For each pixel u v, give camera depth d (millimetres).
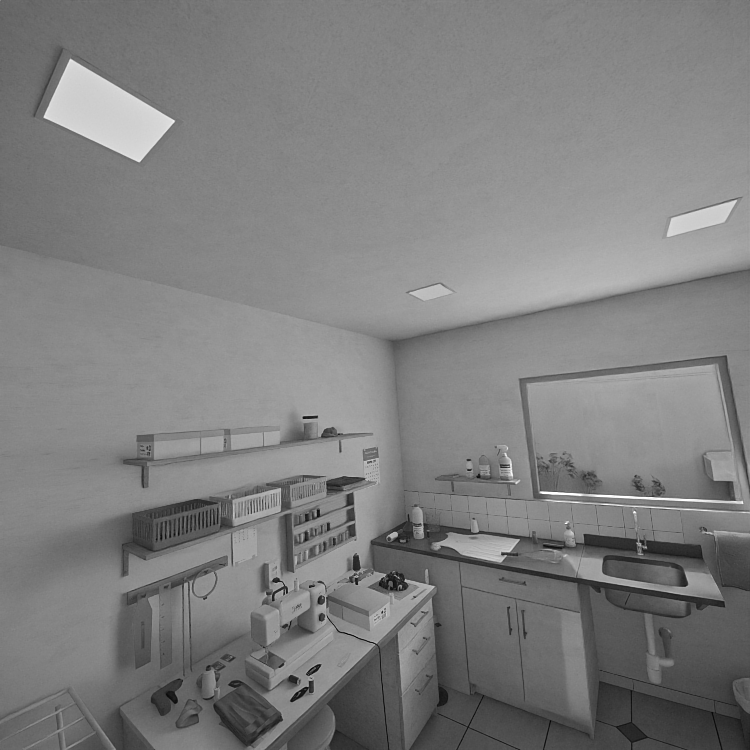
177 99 716
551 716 1923
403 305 2246
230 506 1572
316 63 664
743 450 1912
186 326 1735
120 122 755
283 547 2020
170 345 1658
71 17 544
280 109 762
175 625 1496
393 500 2996
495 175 1031
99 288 1445
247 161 912
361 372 2875
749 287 1924
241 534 1813
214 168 928
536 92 753
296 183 1014
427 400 3089
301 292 1900
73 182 931
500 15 593
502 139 889
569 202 1190
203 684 1322
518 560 2137
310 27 597
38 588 1160
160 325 1632
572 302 2405
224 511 1598
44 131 759
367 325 2690
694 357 2051
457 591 2266
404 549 2493
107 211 1072
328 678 1406
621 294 2282
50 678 1143
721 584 1812
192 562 1597
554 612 1928
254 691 1309
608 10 588
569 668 1857
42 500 1207
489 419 2755
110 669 1285
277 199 1082
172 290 1700
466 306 2353
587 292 2201
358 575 2270
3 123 725
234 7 556
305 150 888
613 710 1942
